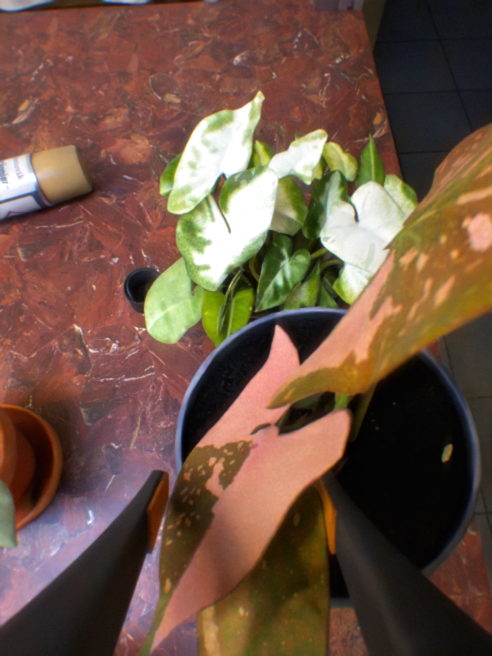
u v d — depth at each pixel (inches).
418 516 6.07
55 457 16.53
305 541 4.09
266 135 23.44
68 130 23.80
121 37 26.67
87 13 27.62
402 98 70.53
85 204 21.89
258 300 11.48
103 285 20.13
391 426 6.82
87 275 20.34
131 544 3.27
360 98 24.40
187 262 11.87
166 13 27.48
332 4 26.95
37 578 15.63
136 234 21.16
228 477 4.56
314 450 4.04
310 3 27.66
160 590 3.96
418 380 7.16
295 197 12.06
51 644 2.21
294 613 3.80
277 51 25.97
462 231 2.15
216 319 11.27
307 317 7.95
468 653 2.16
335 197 12.65
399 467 6.53
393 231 12.05
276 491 3.91
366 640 2.82
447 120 68.60
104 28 27.02
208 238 11.32
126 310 19.63
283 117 23.93
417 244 2.71
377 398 7.13
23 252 20.87
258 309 11.51
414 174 64.59
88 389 18.27
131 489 16.75
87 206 21.84
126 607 3.08
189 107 24.31
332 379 2.58
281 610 3.89
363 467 6.56
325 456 3.88
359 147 23.04
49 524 16.31
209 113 24.12
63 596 2.58
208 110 24.20
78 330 19.29
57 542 16.08
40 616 2.41
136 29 26.93
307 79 25.03
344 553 3.46
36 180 19.69
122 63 25.77
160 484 4.31
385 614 2.53
